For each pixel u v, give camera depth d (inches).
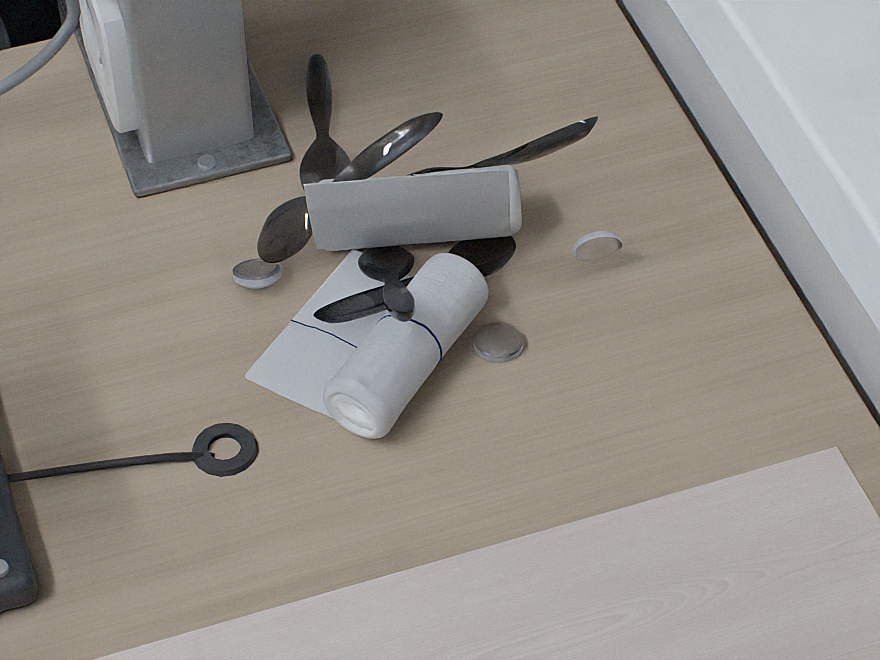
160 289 45.75
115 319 45.21
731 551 41.16
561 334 44.85
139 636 40.15
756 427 43.23
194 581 40.94
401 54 50.46
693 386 43.92
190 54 46.06
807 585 40.65
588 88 49.66
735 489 42.11
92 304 45.49
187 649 39.84
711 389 43.87
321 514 41.92
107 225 46.97
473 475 42.51
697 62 48.86
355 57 50.41
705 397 43.74
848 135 17.71
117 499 42.19
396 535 41.59
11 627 40.30
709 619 40.18
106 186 47.74
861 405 43.57
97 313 45.33
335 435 43.18
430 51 50.52
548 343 44.70
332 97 49.54
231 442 43.08
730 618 40.19
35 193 47.62
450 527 41.70
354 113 49.19
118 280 45.93
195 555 41.32
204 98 47.03
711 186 47.60
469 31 50.96
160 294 45.66
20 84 49.90
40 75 50.09
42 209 47.30
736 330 44.89
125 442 43.11
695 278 45.83
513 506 42.01
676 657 39.65
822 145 17.65
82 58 50.46
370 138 48.66
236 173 47.89
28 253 46.45
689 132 48.70
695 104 49.63
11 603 40.22
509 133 48.73
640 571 40.88
